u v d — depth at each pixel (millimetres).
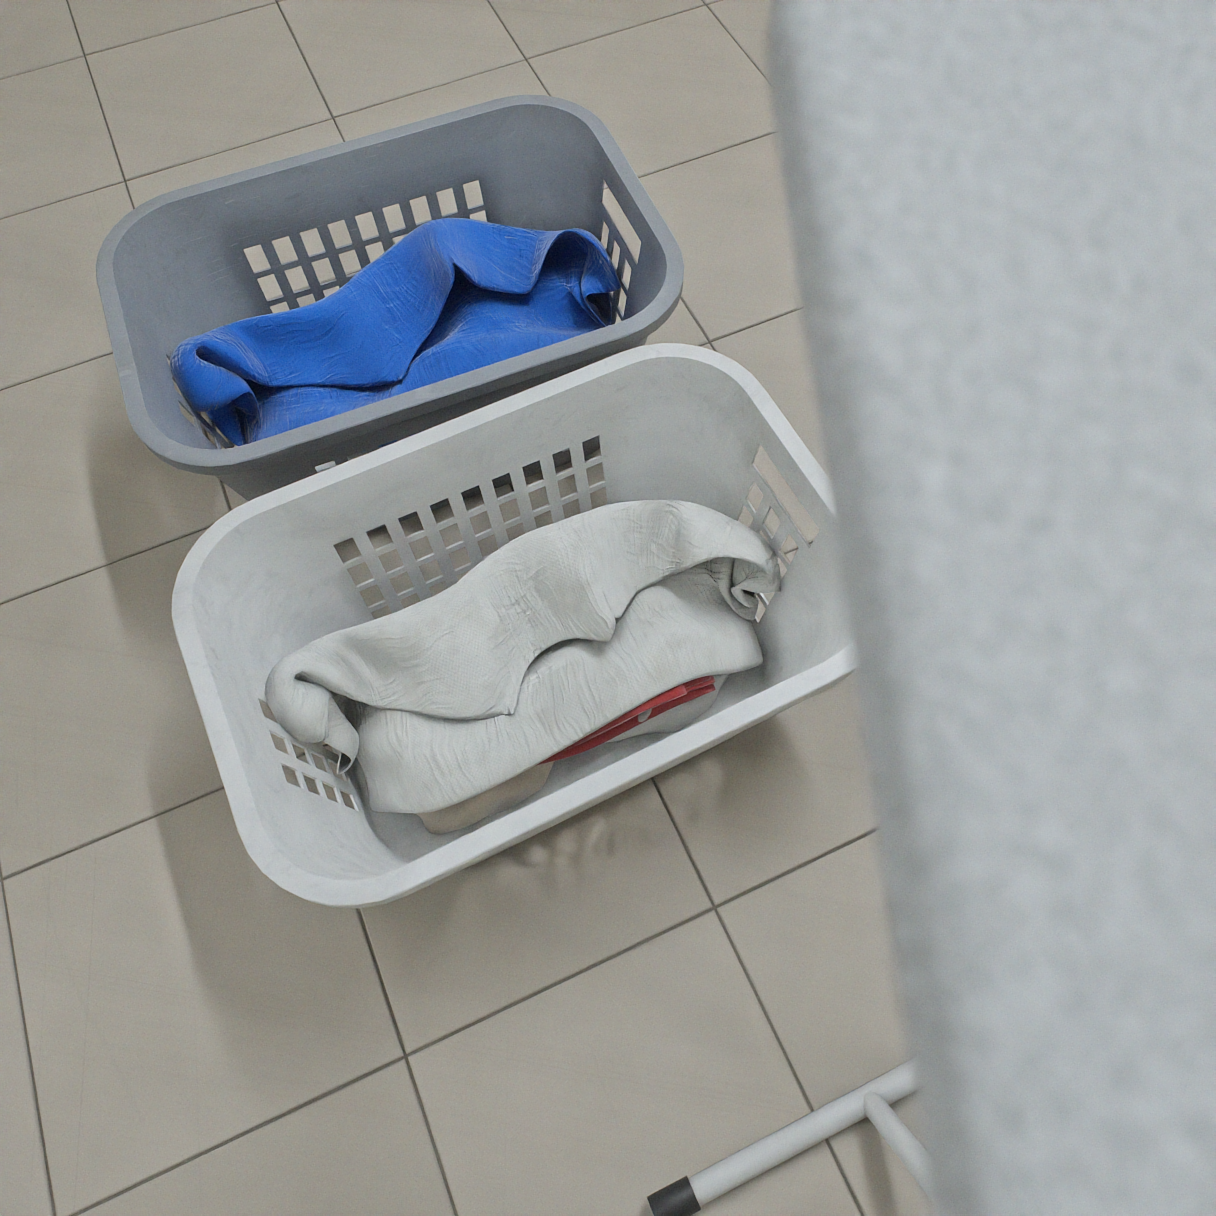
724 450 966
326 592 959
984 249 144
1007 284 140
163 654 1078
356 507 889
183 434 965
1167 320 137
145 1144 862
